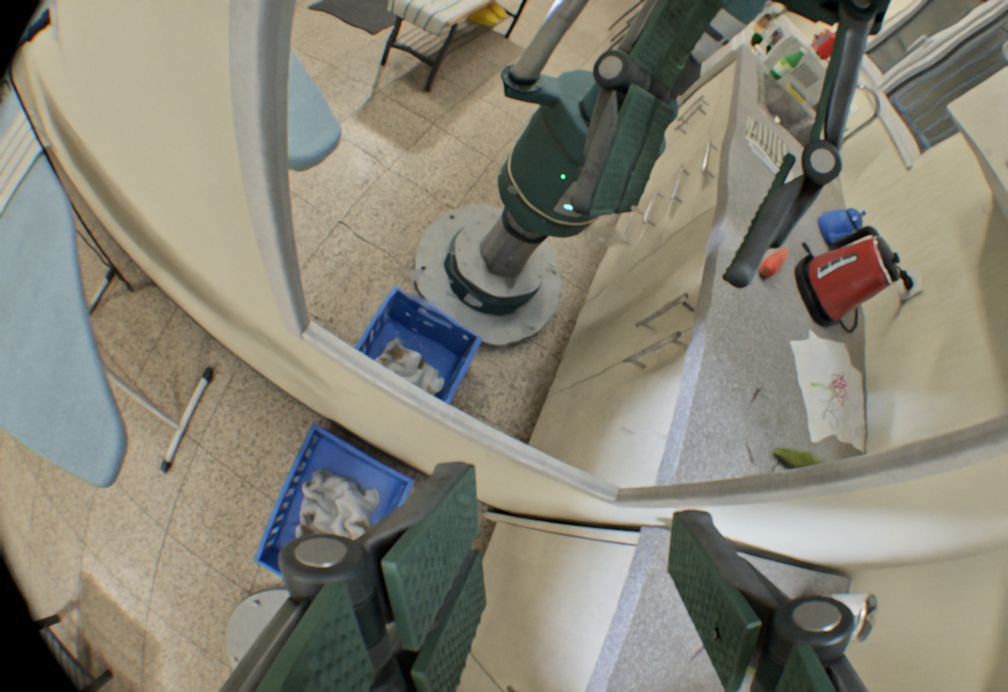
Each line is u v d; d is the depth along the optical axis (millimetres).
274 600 731
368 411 605
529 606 701
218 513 768
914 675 385
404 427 588
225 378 926
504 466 553
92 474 170
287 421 1003
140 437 674
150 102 143
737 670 68
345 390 545
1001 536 333
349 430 987
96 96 140
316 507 910
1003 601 328
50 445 127
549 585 695
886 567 618
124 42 92
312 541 63
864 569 667
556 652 547
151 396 742
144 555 530
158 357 793
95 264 666
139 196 290
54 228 176
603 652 426
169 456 714
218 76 122
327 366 469
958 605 415
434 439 573
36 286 146
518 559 859
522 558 846
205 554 685
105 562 394
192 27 94
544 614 646
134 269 787
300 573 52
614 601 533
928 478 231
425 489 105
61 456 139
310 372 556
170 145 180
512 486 687
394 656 70
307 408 1052
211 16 91
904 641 464
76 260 211
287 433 991
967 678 278
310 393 749
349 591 56
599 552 641
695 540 112
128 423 656
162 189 245
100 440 194
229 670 532
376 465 930
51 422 138
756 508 386
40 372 138
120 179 277
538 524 882
